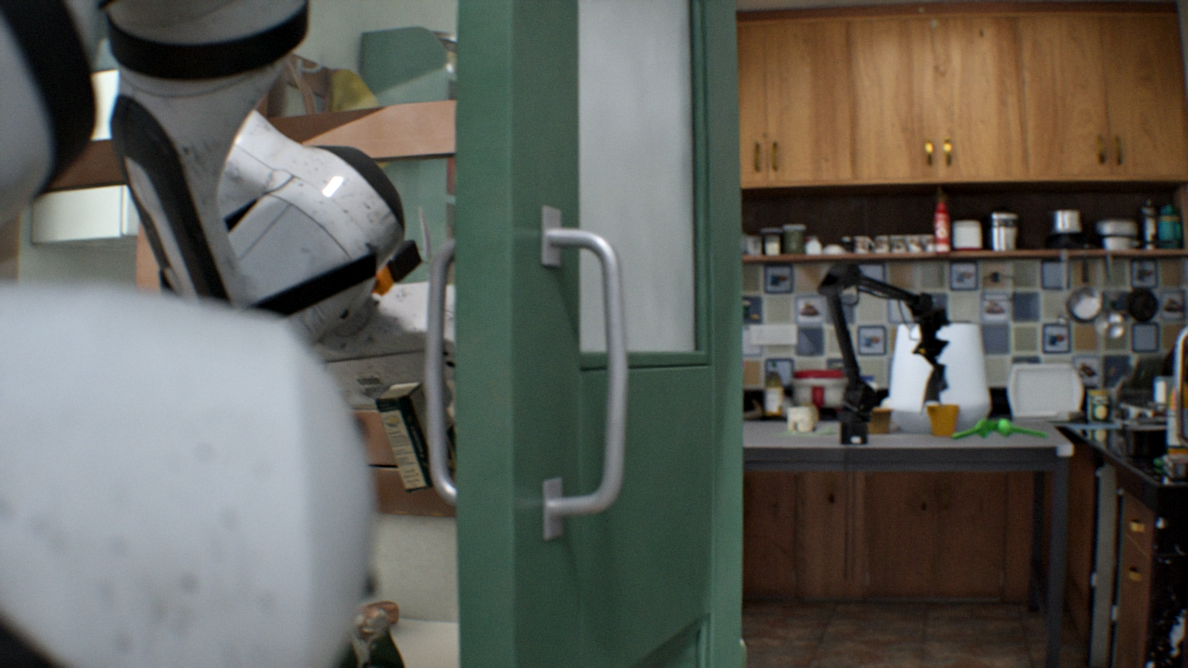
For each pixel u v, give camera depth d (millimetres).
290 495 235
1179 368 2457
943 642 4261
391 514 1169
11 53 275
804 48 5421
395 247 825
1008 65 5143
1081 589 4189
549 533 657
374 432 1166
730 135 1031
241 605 229
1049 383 5431
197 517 224
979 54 5183
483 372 626
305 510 237
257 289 749
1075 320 5178
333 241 779
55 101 294
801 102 5423
